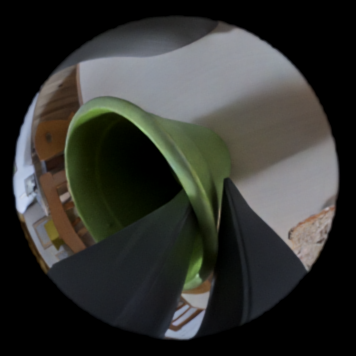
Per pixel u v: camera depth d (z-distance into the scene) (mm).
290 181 116
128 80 174
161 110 166
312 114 76
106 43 56
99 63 192
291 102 89
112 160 126
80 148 95
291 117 96
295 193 115
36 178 1448
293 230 104
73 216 3574
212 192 62
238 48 91
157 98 163
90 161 110
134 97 179
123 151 130
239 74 108
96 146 105
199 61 121
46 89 505
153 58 143
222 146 122
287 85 83
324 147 77
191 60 124
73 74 668
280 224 133
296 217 119
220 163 96
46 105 726
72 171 101
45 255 3102
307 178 103
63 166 1931
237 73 108
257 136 123
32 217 3269
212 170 76
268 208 137
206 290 206
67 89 804
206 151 81
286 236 131
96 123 82
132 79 170
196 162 58
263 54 78
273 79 90
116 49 79
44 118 874
